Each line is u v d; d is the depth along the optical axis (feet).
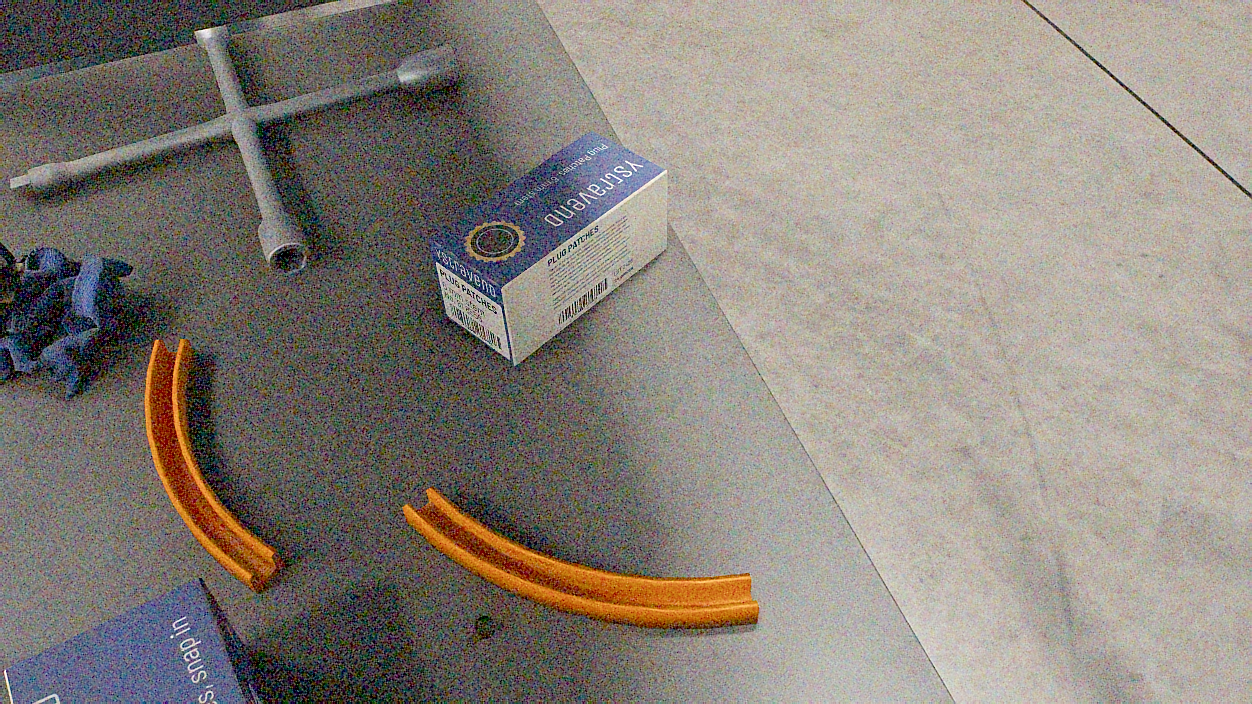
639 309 2.473
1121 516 2.724
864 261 3.361
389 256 2.613
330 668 1.911
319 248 2.640
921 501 2.773
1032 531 2.703
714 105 3.918
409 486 2.166
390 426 2.269
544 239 2.286
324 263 2.604
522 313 2.285
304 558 2.062
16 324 2.397
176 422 2.223
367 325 2.463
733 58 4.113
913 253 3.379
